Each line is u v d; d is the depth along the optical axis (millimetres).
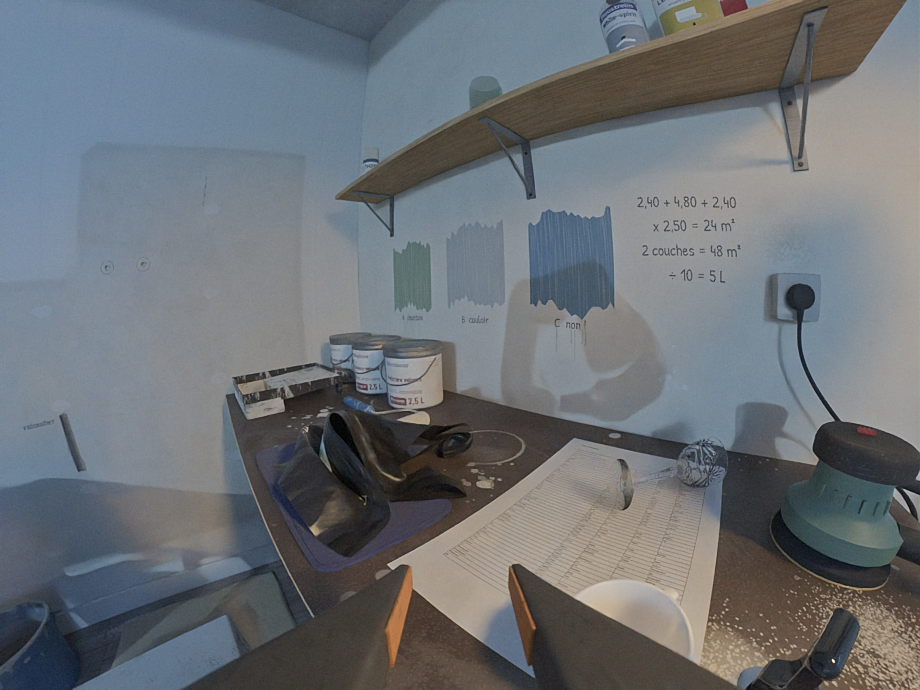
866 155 177
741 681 68
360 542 288
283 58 813
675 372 475
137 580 563
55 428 444
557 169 586
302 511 307
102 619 445
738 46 197
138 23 422
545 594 80
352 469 355
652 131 418
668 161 414
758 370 354
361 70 1076
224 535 842
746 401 372
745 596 145
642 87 341
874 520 110
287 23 769
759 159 293
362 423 454
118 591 509
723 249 379
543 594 80
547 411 695
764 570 160
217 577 781
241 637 178
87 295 514
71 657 297
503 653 159
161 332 711
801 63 178
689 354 452
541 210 636
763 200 306
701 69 258
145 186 597
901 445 107
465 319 847
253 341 964
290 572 236
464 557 281
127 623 471
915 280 161
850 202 207
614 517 313
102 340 559
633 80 330
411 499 389
